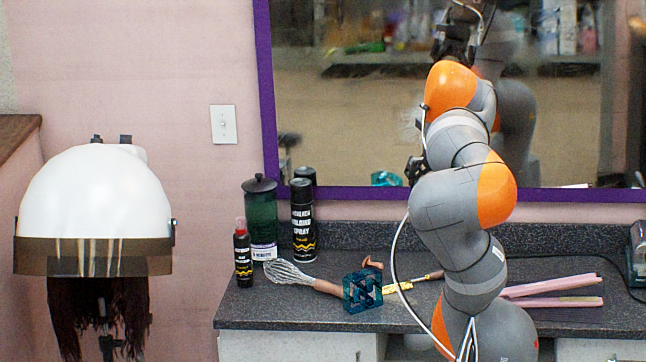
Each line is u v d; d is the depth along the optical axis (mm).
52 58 3908
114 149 3540
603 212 3862
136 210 3444
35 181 3501
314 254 3948
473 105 3170
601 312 3585
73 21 3856
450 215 2843
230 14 3785
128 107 3935
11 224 3795
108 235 3400
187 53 3846
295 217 3893
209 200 4015
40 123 3993
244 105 3884
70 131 3990
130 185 3461
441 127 3020
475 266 2946
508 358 3088
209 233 4058
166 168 3994
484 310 3053
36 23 3873
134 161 3531
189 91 3890
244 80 3855
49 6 3848
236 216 4023
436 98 3162
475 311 3044
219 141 3932
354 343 3649
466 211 2835
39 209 3436
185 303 4161
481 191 2831
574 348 3566
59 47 3892
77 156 3488
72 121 3976
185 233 4068
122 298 3738
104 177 3440
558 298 3632
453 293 3022
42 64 3920
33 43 3898
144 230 3453
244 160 3950
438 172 2889
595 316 3567
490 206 2834
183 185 4008
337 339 3652
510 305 3135
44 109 3974
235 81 3859
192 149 3959
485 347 3088
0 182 3714
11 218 3795
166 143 3963
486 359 3098
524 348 3091
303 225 3896
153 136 3960
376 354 3654
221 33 3810
